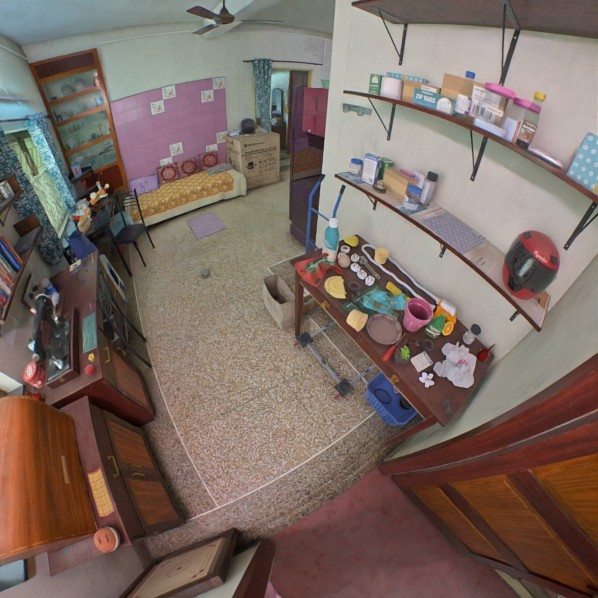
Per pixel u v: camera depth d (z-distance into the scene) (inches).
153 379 66.56
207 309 85.98
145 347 73.61
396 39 27.43
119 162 103.91
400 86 29.45
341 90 45.79
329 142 59.16
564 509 11.84
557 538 12.35
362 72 38.31
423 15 18.88
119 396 42.91
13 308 31.95
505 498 19.57
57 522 13.43
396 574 32.25
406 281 55.54
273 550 35.28
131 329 77.66
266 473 52.50
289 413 64.13
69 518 15.36
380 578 31.97
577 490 10.60
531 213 26.70
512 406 19.29
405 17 21.27
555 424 12.63
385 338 44.93
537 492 14.82
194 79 96.68
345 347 78.79
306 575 33.41
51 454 19.42
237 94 119.18
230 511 44.29
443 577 29.67
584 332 13.38
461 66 22.72
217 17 45.66
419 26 22.65
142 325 79.28
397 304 50.35
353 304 50.12
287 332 81.63
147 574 24.24
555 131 17.26
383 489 49.56
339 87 45.63
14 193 32.03
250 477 51.36
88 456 26.05
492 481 21.73
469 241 34.92
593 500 9.10
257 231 117.81
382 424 62.25
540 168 21.98
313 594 29.77
